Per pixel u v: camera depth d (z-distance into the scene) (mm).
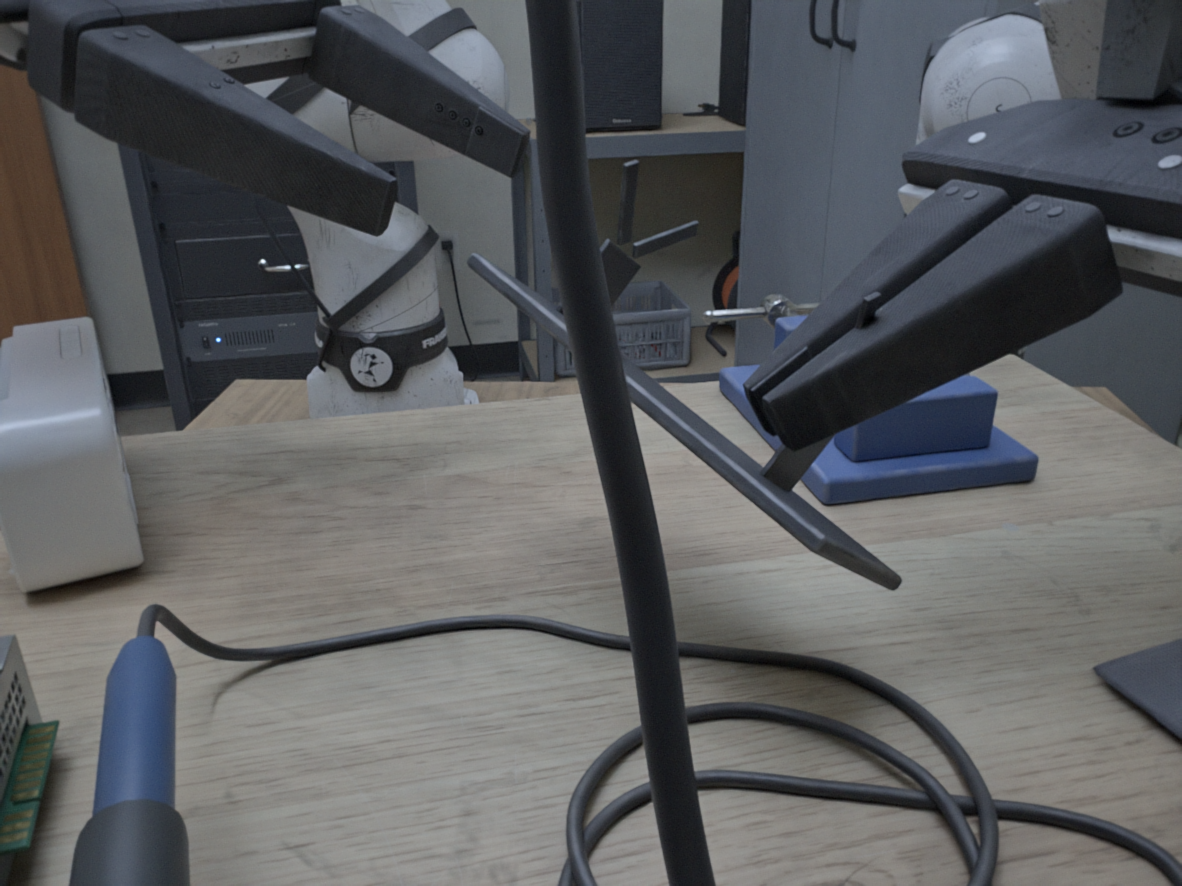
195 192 2004
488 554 420
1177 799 291
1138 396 1639
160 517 452
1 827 268
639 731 312
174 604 388
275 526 443
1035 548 419
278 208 2050
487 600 388
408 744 315
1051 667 347
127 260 2695
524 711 329
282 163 313
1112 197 275
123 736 230
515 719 325
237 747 315
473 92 398
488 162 399
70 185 2591
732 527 438
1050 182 295
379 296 861
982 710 327
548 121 124
